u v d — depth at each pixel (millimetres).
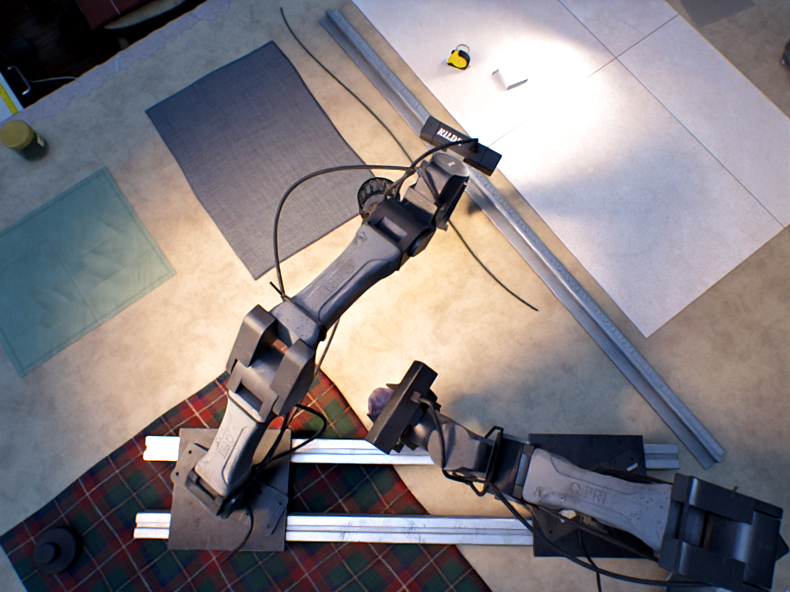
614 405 1008
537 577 938
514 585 935
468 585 935
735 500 535
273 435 957
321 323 631
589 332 1039
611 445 945
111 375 1036
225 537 917
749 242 1082
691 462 981
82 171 1145
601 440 947
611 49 1198
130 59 1210
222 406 1017
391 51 1207
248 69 1199
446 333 1047
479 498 971
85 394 1028
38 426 1014
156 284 1079
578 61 1192
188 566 949
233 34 1225
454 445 680
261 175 1134
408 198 757
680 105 1161
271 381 652
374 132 1158
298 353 608
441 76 1187
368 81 1189
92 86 1195
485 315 1055
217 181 1132
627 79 1178
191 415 1014
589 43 1203
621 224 1095
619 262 1075
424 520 924
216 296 1072
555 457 673
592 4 1228
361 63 1196
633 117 1155
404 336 1047
